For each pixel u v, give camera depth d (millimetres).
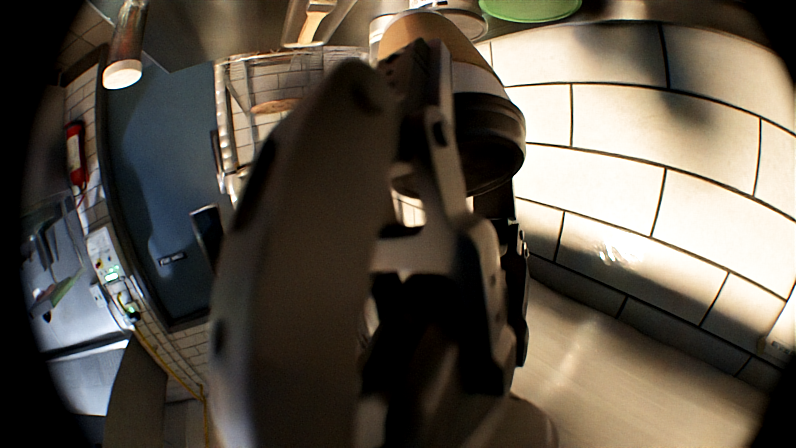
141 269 743
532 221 385
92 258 376
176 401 864
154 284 838
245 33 226
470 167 88
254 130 1045
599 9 144
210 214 5294
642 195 211
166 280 904
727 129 73
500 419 55
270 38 279
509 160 85
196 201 980
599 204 272
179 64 200
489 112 64
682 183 154
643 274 225
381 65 54
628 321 249
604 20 149
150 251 802
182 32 129
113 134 442
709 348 106
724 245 104
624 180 229
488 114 63
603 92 213
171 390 845
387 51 85
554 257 364
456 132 63
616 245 259
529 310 328
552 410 170
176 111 735
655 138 173
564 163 304
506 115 66
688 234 156
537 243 387
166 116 699
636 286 236
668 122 149
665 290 192
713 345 100
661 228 193
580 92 241
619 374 177
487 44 332
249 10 171
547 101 292
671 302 182
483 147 75
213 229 4607
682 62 95
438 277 54
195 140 879
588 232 297
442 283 52
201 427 782
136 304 675
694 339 136
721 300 103
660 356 166
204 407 906
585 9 160
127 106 464
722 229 106
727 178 90
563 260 347
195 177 941
